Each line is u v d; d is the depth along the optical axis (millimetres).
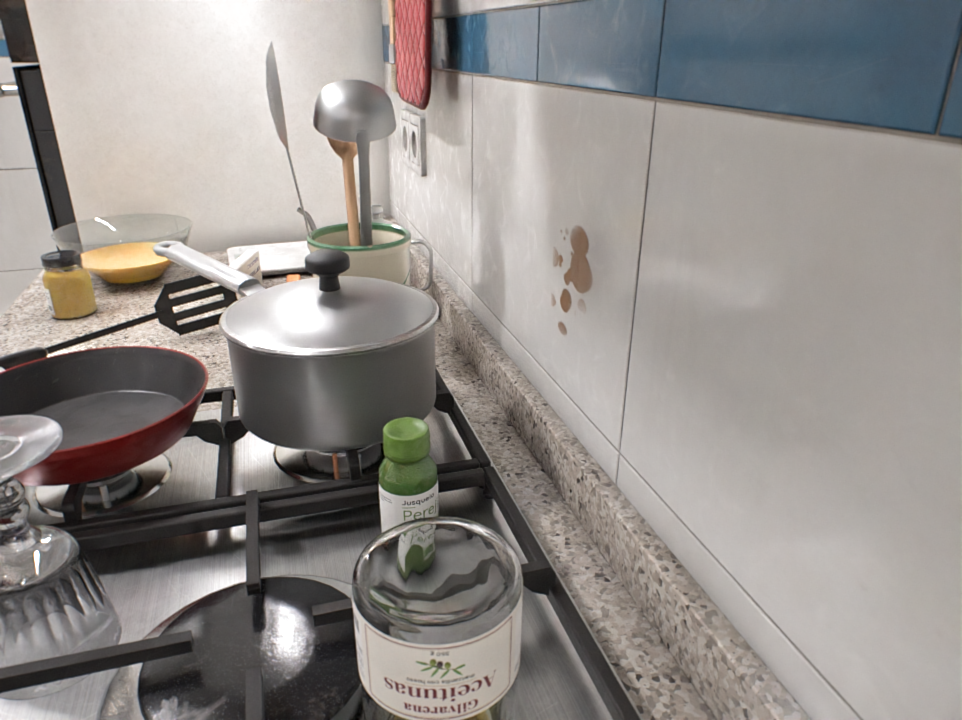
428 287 975
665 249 435
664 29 407
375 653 312
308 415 562
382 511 520
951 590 267
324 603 454
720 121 368
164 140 1226
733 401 385
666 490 468
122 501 588
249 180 1293
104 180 1224
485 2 703
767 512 368
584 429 588
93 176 1217
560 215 585
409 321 584
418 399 607
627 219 476
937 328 260
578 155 538
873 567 303
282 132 719
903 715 296
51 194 1222
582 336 570
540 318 658
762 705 364
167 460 646
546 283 633
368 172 719
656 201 438
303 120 1278
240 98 1234
